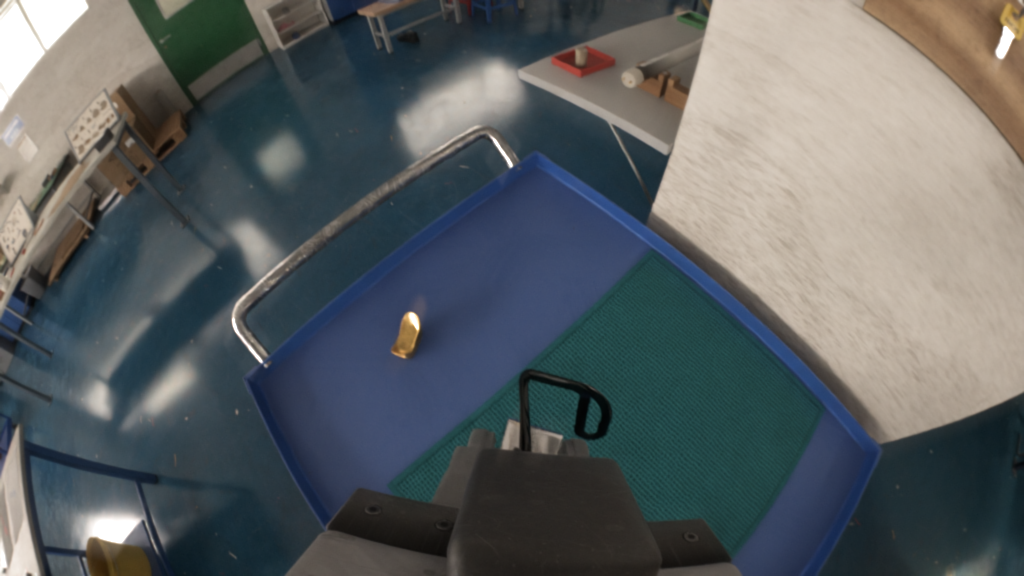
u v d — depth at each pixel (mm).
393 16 3125
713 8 251
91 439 1211
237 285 1579
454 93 2116
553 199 607
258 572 961
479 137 591
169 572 802
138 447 1198
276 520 1066
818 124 249
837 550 793
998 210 99
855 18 141
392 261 561
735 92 307
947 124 119
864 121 201
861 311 320
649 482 395
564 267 544
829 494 341
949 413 220
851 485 338
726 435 407
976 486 611
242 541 1018
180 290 1623
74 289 1875
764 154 330
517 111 1958
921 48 100
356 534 65
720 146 375
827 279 348
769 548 329
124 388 1361
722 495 373
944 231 171
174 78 2565
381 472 430
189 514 1057
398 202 1696
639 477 399
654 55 559
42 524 838
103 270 1881
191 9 2133
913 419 286
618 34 608
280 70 2856
